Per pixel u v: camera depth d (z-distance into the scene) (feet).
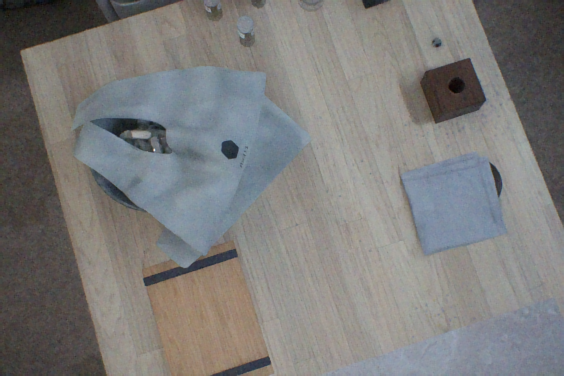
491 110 3.663
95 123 3.284
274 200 3.588
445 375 3.414
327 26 3.761
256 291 3.504
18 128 6.273
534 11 6.420
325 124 3.660
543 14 6.413
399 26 3.756
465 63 3.540
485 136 3.637
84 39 3.765
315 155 3.630
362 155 3.627
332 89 3.695
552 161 6.157
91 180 3.620
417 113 3.665
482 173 3.580
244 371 3.375
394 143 3.636
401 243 3.539
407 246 3.536
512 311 3.467
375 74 3.708
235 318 3.448
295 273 3.518
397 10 3.773
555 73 6.307
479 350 3.434
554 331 3.447
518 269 3.508
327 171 3.613
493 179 3.583
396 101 3.679
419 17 3.764
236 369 3.377
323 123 3.661
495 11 6.425
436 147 3.630
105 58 3.743
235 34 3.759
